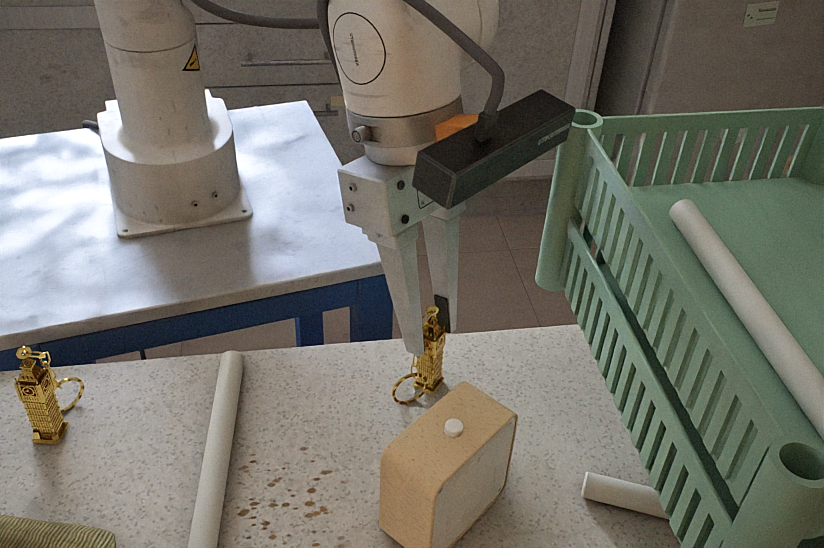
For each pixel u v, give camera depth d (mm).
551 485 608
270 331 1816
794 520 355
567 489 606
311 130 958
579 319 609
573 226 608
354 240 796
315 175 883
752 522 370
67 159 886
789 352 464
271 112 987
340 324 1843
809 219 599
